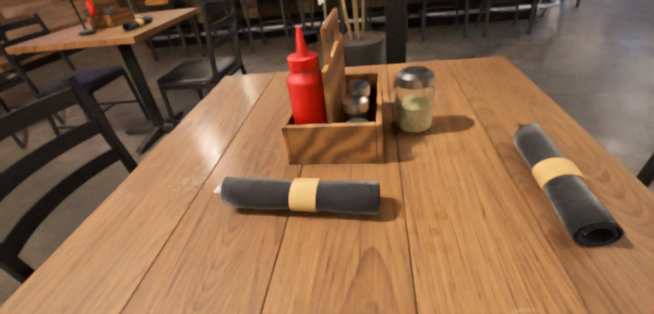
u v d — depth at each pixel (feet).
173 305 1.116
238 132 2.115
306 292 1.107
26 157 2.267
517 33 11.330
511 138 1.736
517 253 1.145
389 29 6.751
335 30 1.813
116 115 9.002
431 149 1.730
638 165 5.086
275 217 1.427
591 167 1.477
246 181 1.443
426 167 1.607
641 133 5.770
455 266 1.129
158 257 1.303
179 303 1.120
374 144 1.610
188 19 13.492
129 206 1.595
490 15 12.811
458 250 1.183
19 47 5.567
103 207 1.610
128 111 9.150
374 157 1.654
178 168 1.835
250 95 2.615
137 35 5.357
